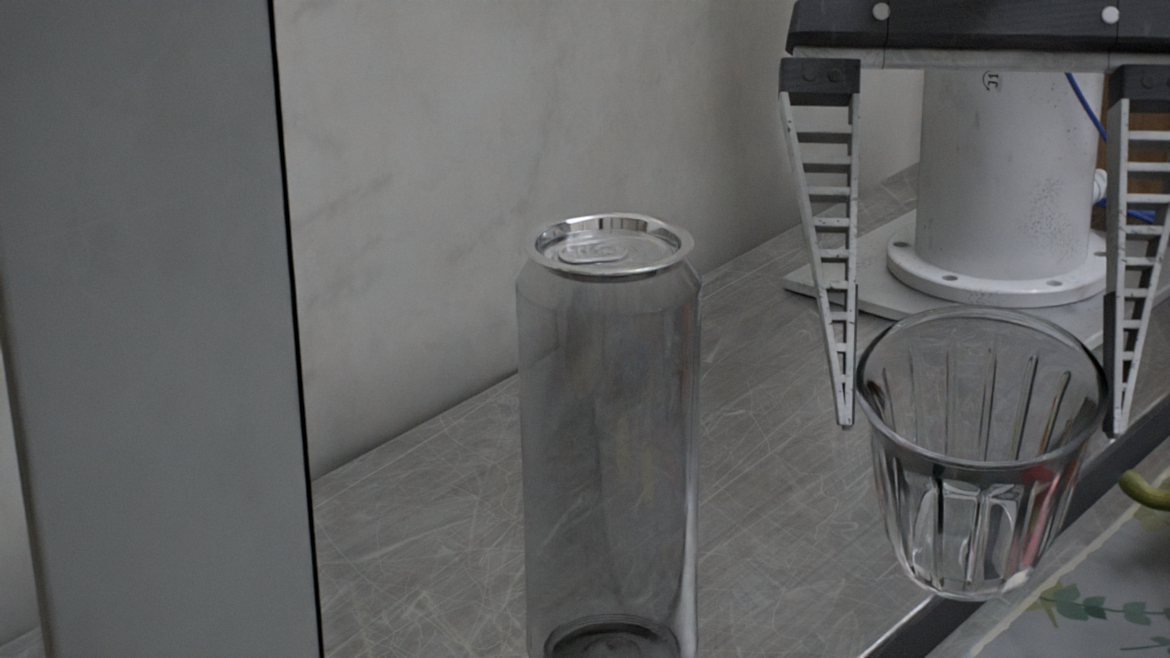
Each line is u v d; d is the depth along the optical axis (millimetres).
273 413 219
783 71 663
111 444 201
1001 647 756
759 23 1161
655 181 1113
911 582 803
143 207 197
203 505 213
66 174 188
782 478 889
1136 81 654
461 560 825
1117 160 657
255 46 203
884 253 1121
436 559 826
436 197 963
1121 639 760
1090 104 1030
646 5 1066
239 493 217
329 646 765
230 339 211
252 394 215
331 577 814
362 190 920
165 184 198
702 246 1169
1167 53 662
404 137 934
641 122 1088
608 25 1043
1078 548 827
